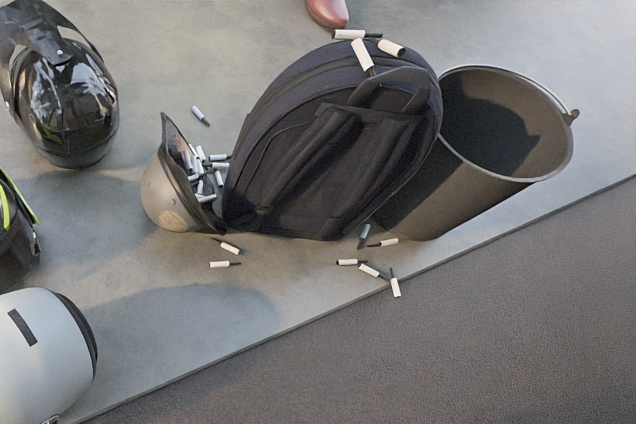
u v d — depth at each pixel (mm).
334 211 823
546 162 756
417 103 559
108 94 854
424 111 579
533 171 780
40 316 604
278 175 728
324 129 616
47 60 803
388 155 642
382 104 579
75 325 638
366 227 949
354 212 822
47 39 810
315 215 851
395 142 617
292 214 865
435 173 767
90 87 819
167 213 832
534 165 784
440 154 738
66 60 799
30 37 811
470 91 827
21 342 581
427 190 803
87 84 815
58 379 613
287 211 858
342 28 1169
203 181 966
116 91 875
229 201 859
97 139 892
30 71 810
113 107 864
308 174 738
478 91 823
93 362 680
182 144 962
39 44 808
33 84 812
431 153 753
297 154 672
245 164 744
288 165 699
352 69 559
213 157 1009
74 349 626
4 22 831
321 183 758
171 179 796
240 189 814
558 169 700
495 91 809
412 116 582
